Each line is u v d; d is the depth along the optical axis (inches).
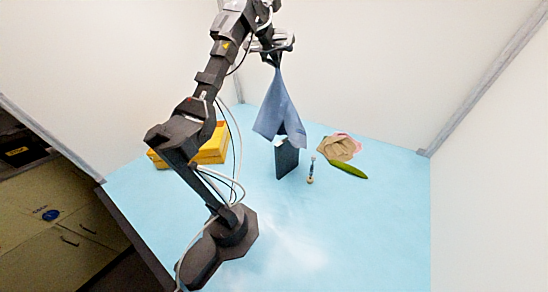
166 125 12.28
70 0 22.81
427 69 26.07
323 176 30.25
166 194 28.94
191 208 26.62
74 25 23.79
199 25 37.43
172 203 27.50
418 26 24.01
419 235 21.92
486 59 22.28
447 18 22.14
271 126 23.87
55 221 33.61
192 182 13.74
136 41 29.78
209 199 16.31
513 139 15.57
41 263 34.13
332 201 26.33
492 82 22.40
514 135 15.65
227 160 34.76
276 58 18.41
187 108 12.41
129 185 30.90
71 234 36.46
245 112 50.63
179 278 19.34
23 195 29.07
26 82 22.28
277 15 34.00
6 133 37.28
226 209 17.95
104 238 42.20
